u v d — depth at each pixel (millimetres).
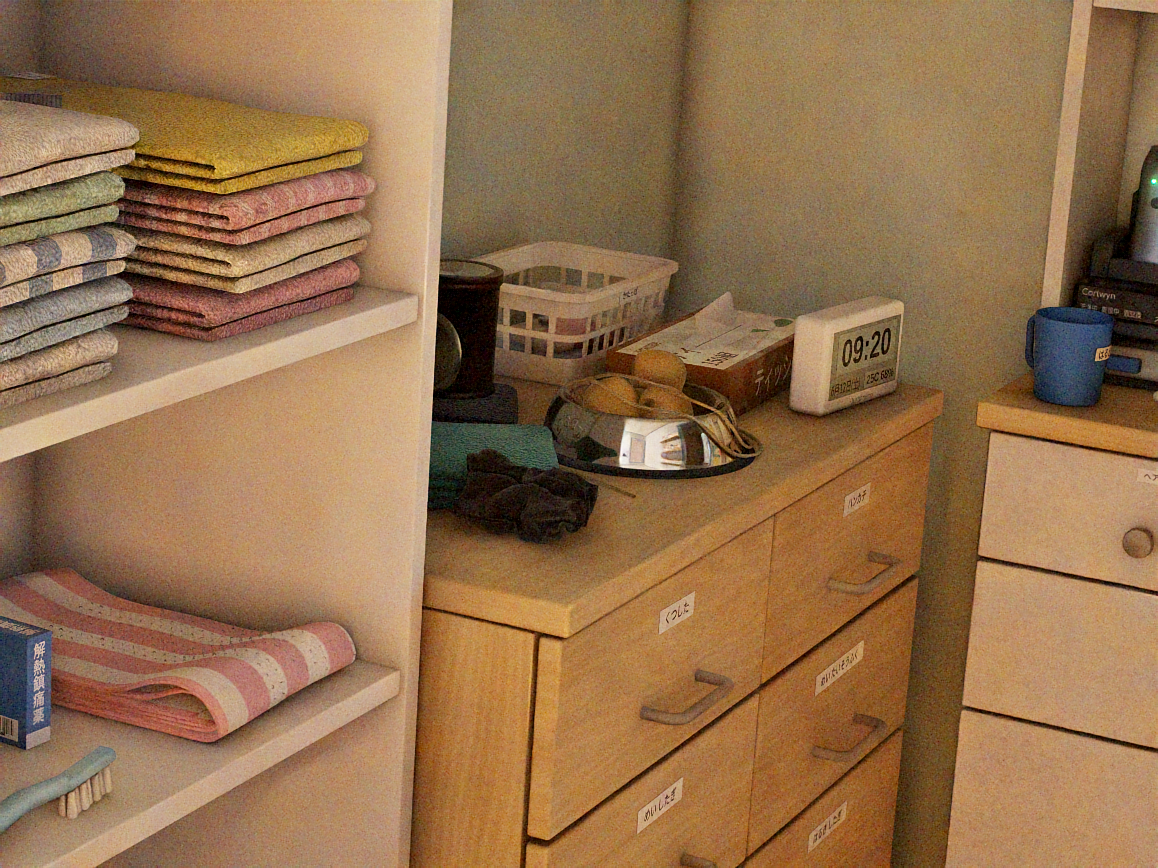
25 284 1547
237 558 2040
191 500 2048
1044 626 2693
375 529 1980
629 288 2607
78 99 1858
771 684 2378
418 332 1929
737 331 2623
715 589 2219
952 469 3049
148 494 2065
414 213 1911
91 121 1601
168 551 2068
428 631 2013
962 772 2765
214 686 1832
